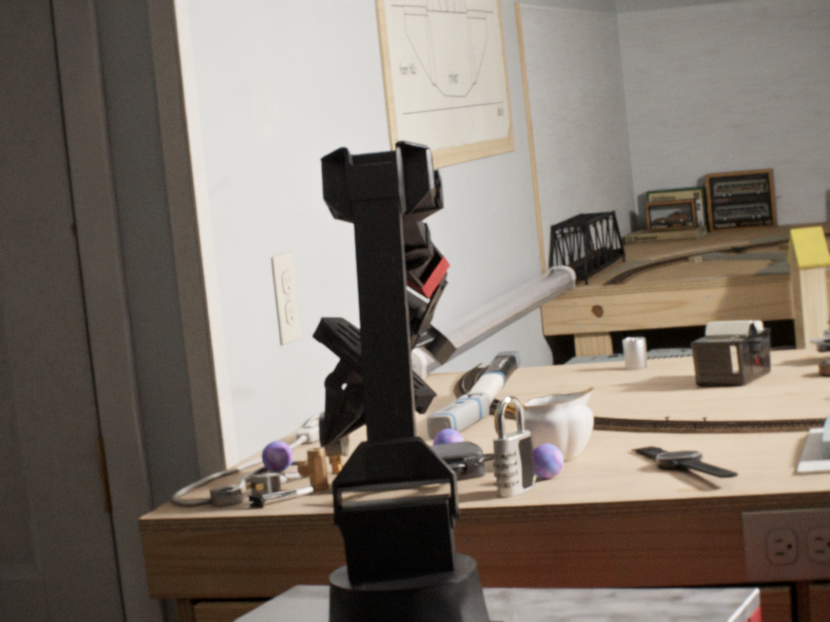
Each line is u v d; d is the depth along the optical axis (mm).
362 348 1585
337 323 2040
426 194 1632
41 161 2246
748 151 4825
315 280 2570
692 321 3737
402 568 1545
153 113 2194
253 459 2272
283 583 1948
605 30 4712
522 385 2628
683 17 4829
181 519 1973
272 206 2435
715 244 4438
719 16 4802
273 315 2412
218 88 2286
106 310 2228
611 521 1839
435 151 3153
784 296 3677
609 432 2201
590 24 4531
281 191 2469
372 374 1579
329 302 2618
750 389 2388
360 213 1614
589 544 1848
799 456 1942
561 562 1859
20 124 2248
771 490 1800
